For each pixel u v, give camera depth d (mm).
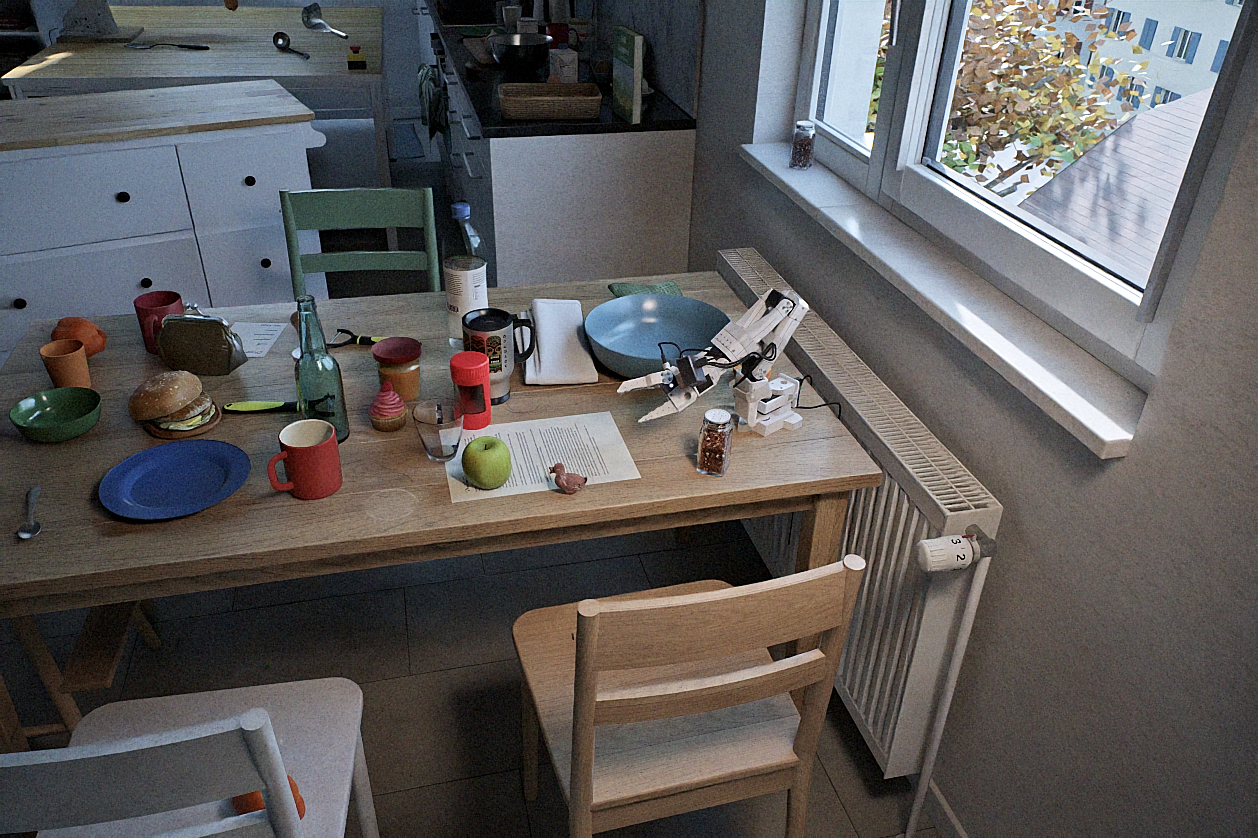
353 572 2440
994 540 1441
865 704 1829
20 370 1778
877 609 1724
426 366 1824
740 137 2484
